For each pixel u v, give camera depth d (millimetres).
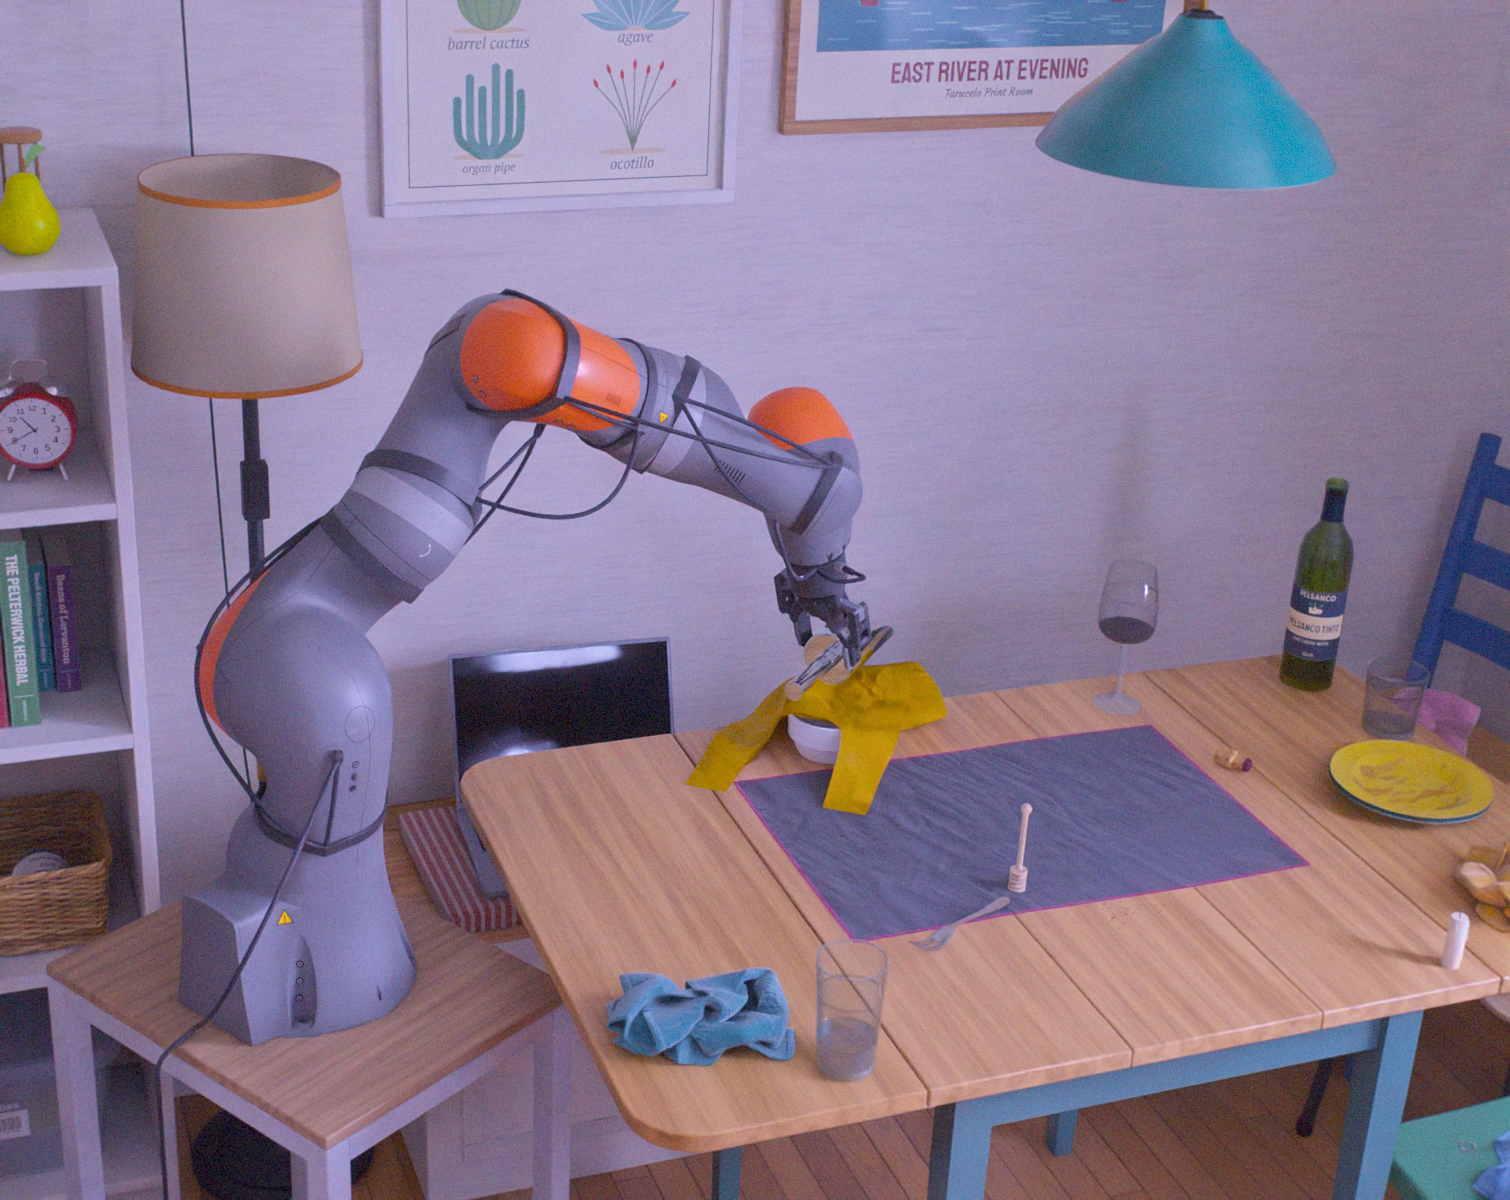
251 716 2313
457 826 3204
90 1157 2630
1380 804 2772
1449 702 3732
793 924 2511
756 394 3282
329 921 2413
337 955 2425
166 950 2567
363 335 3036
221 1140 3274
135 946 2572
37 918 2931
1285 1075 3571
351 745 2316
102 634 3056
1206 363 3541
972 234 3304
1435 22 3443
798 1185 3269
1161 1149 3384
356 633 2360
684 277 3169
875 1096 2228
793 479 2542
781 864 2629
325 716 2295
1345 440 3699
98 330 2697
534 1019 2497
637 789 2779
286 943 2405
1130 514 3604
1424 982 2460
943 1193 2381
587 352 2379
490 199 3010
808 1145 3355
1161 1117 3459
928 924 2522
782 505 2556
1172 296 3469
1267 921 2561
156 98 2820
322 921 2410
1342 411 3673
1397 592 3869
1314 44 3382
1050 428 3486
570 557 3279
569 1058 2573
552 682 3234
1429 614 3796
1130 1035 2343
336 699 2300
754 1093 2224
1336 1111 3490
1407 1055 2541
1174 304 3477
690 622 3394
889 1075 2260
